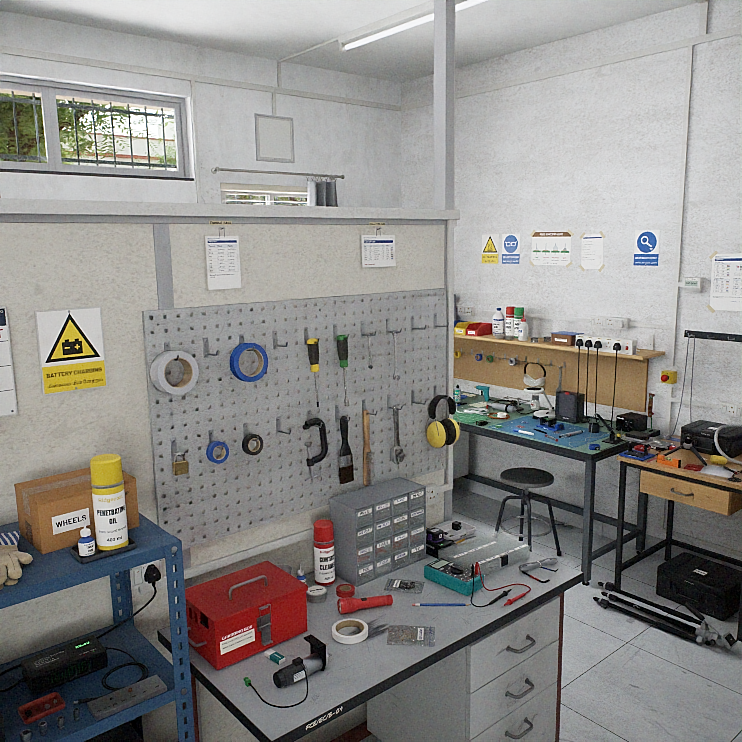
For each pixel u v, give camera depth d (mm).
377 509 2231
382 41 4227
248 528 2129
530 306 4661
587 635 3327
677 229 3830
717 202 3666
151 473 1924
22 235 1642
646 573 3934
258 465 2124
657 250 3944
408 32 4055
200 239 1932
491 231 4833
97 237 1753
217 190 4461
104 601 1882
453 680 2079
